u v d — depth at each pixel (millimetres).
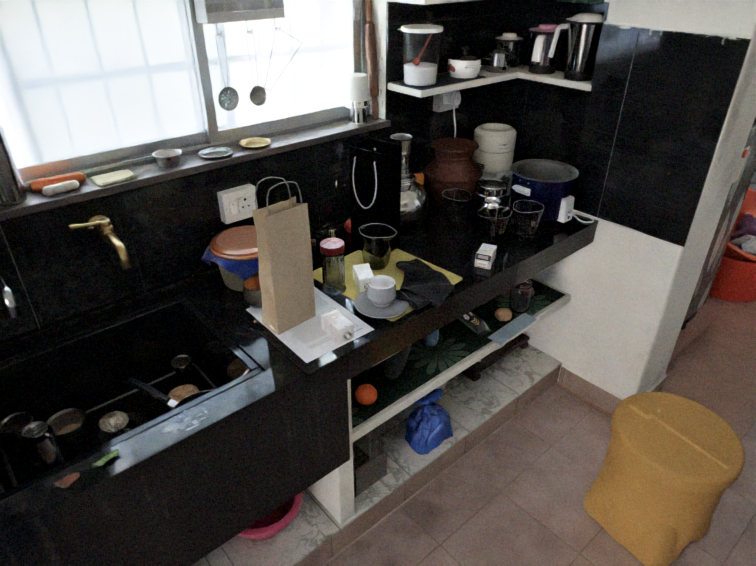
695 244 1859
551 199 1868
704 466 1523
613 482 1702
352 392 1714
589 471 1997
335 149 1831
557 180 1846
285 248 1311
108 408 1501
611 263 2015
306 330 1420
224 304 1525
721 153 1667
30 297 1378
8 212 1264
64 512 992
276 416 1266
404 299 1496
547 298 2175
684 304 2065
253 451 1261
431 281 1603
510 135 2107
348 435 1486
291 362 1312
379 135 1935
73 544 1032
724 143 1649
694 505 1556
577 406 2280
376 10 1790
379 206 1657
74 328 1428
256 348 1357
